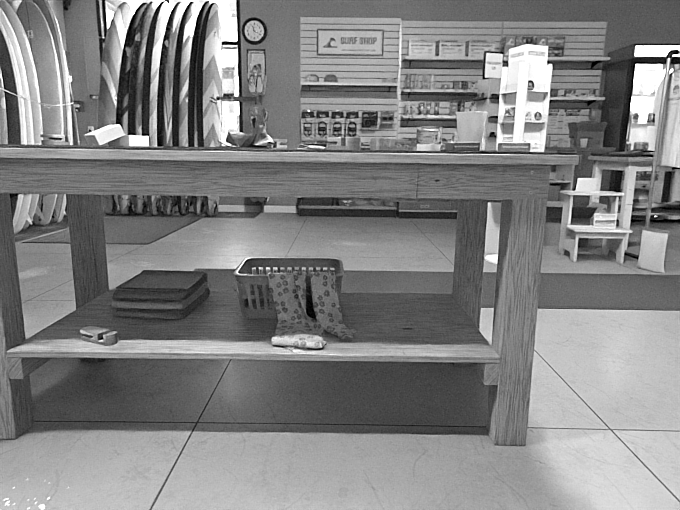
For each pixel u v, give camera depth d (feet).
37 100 15.540
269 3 20.217
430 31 20.305
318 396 5.625
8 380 4.646
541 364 6.546
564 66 20.516
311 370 6.281
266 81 20.315
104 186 4.305
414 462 4.464
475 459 4.520
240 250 13.588
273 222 18.801
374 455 4.557
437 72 20.595
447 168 4.253
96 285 6.275
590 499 4.032
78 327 5.200
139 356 4.591
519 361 4.571
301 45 20.443
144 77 18.914
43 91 16.647
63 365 6.362
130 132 19.122
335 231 16.908
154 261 12.166
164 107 19.177
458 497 4.026
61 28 20.217
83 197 6.072
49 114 16.696
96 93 20.923
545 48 11.588
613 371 6.372
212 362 6.485
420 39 19.621
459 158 4.108
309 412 5.283
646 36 20.343
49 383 5.881
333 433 4.899
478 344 4.859
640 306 9.017
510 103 12.008
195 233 16.192
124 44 18.914
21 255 12.665
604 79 20.659
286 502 3.945
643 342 7.357
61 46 16.914
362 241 15.126
